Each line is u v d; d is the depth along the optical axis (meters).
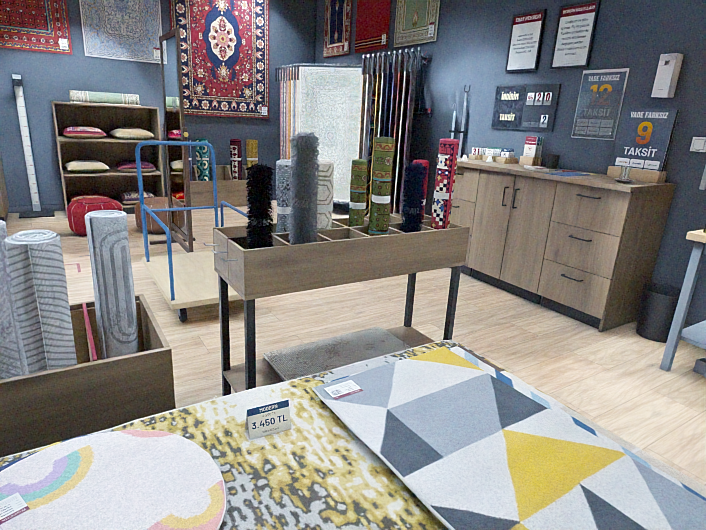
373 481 1.009
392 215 2.131
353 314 2.943
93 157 5.328
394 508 0.942
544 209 3.088
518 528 0.866
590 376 2.357
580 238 2.858
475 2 3.982
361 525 0.898
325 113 5.507
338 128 5.514
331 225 1.953
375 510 0.934
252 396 1.288
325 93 5.442
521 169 3.255
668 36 2.799
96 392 1.306
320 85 5.432
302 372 1.827
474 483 0.969
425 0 4.450
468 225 3.681
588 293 2.895
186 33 5.464
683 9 2.719
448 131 4.429
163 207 4.452
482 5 3.924
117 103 5.088
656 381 2.344
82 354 1.704
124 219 1.524
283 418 1.154
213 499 0.920
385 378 1.344
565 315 3.110
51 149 5.106
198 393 2.036
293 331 2.668
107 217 1.477
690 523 0.900
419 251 1.848
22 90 4.816
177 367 2.232
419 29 4.565
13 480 0.938
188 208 3.335
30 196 5.125
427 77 4.583
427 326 2.830
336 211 6.120
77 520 0.856
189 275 2.972
